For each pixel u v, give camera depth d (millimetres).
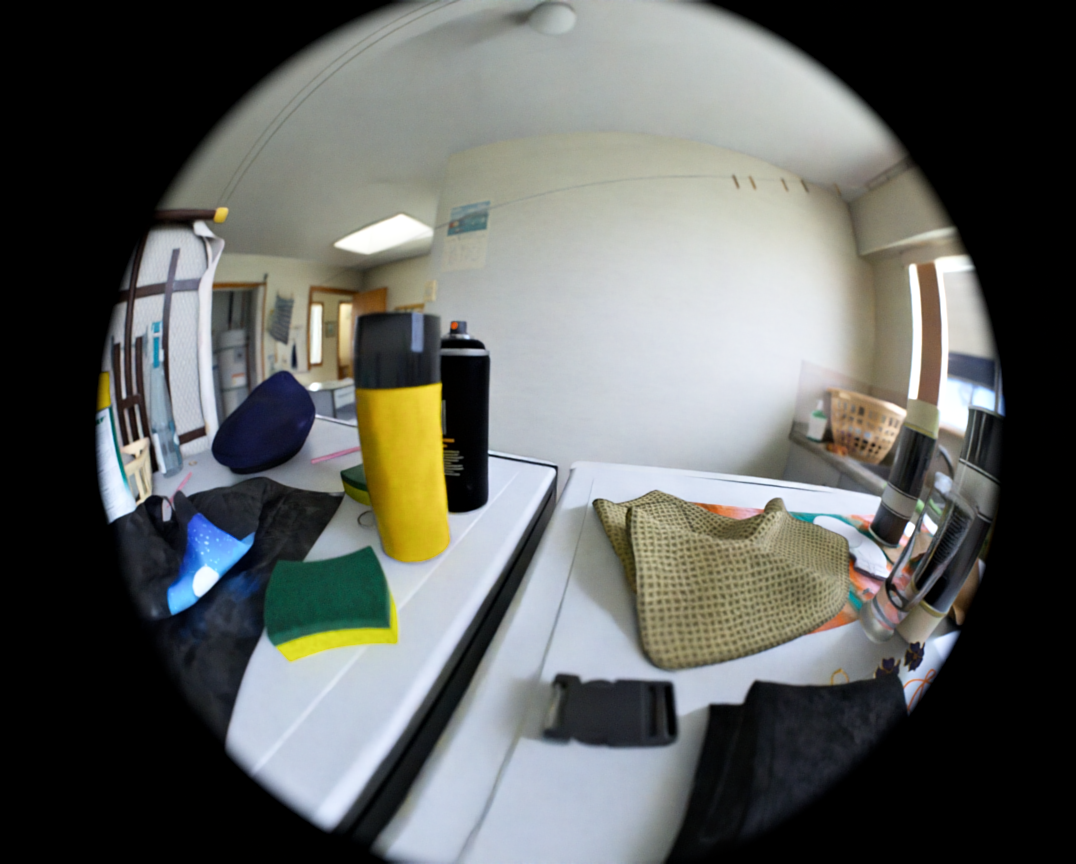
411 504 170
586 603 161
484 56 328
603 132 861
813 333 897
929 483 332
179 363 169
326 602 102
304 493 225
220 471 210
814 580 122
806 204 673
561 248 1124
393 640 112
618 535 221
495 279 1237
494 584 191
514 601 163
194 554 61
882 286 571
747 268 924
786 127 344
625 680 96
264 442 244
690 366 1131
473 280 1264
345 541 187
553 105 684
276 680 52
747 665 96
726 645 113
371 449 153
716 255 952
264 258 1576
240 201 542
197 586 52
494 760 59
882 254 455
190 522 66
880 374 726
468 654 151
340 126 493
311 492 232
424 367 156
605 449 1332
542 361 1295
